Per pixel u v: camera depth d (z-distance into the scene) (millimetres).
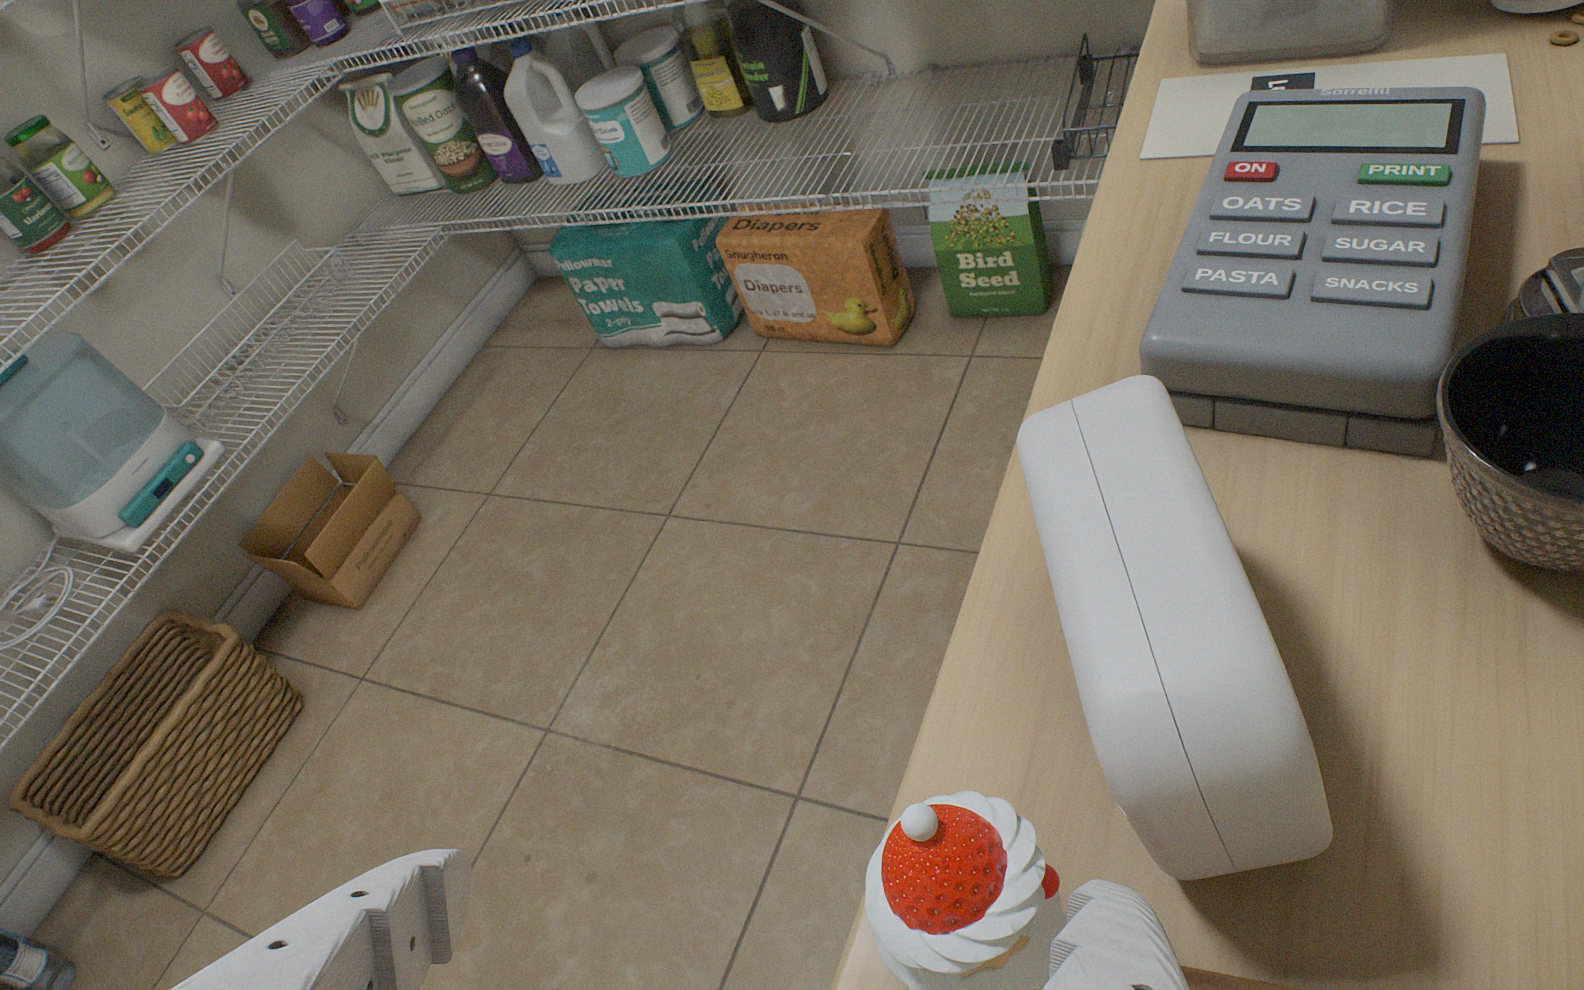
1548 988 225
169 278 1732
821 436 1813
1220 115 506
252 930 1470
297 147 1929
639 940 1273
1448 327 317
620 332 2176
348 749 1661
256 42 1825
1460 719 273
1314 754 208
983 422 1707
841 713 1410
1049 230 1882
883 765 1335
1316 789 213
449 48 1565
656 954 1253
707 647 1567
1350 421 337
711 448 1887
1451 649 287
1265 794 211
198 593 1839
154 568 1478
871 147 1890
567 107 1754
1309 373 330
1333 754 279
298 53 1906
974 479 1627
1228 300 356
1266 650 210
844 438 1790
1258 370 339
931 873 210
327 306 2032
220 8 1755
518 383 2255
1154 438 258
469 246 2363
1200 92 526
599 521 1849
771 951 1211
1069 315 440
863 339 1929
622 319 2145
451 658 1730
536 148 1801
